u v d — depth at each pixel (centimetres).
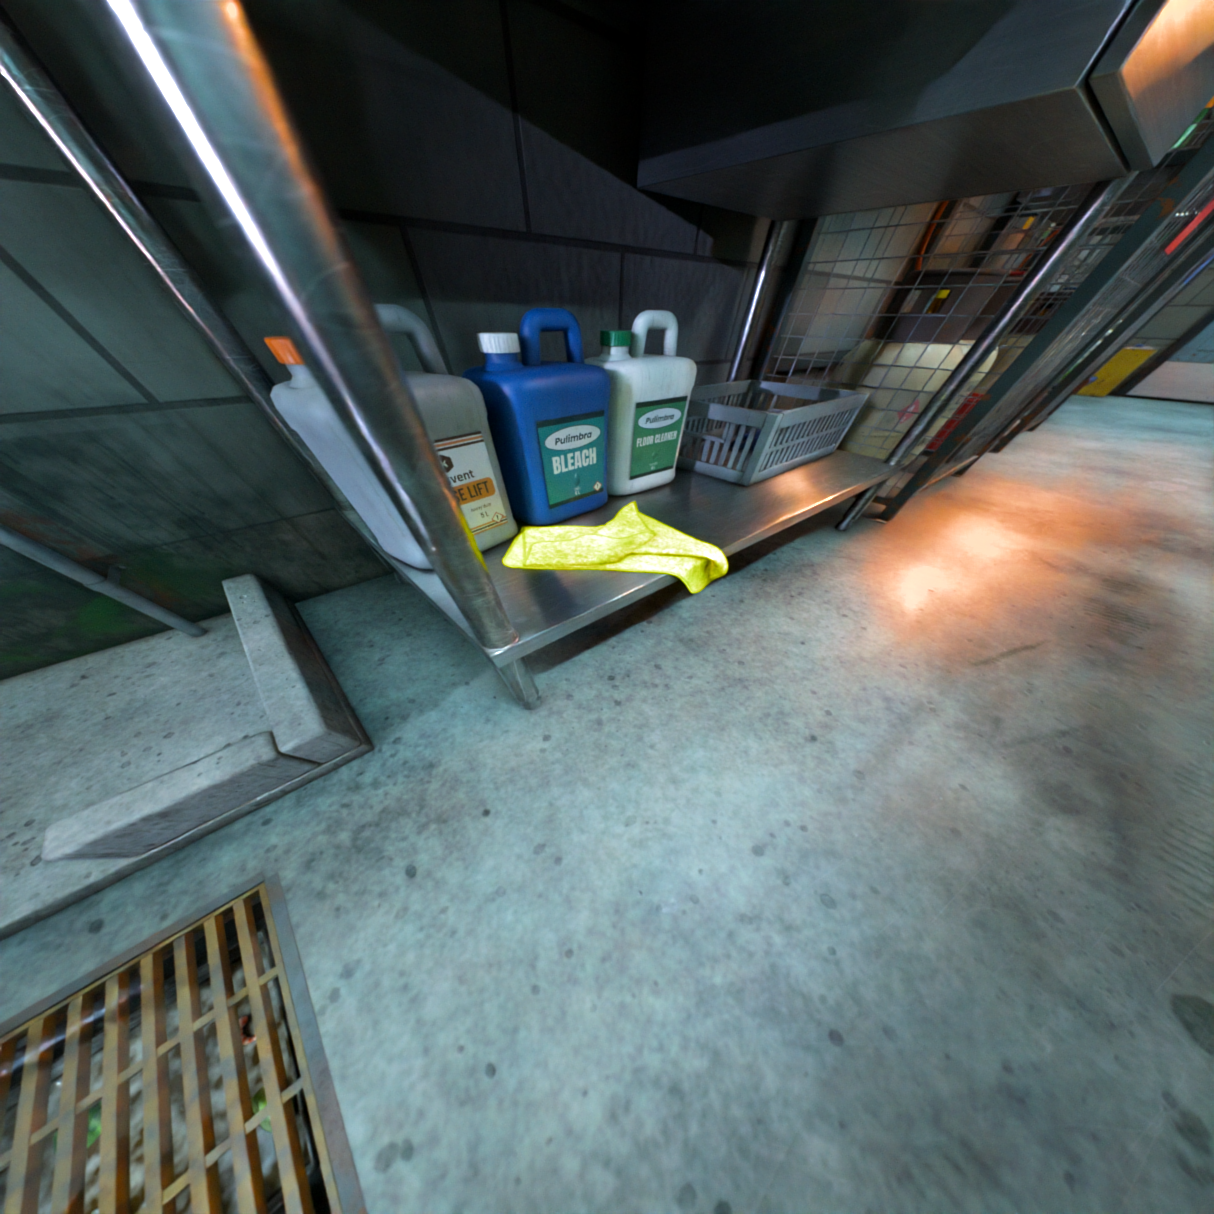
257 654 46.7
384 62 35.8
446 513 20.6
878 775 45.2
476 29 37.6
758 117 38.9
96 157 28.2
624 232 58.7
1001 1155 24.8
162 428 44.1
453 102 39.9
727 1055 28.0
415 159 41.1
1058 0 25.8
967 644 63.5
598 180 52.1
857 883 36.5
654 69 42.1
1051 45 26.9
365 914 34.2
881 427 94.7
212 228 36.6
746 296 82.4
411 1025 28.9
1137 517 105.4
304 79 34.0
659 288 68.9
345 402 14.8
